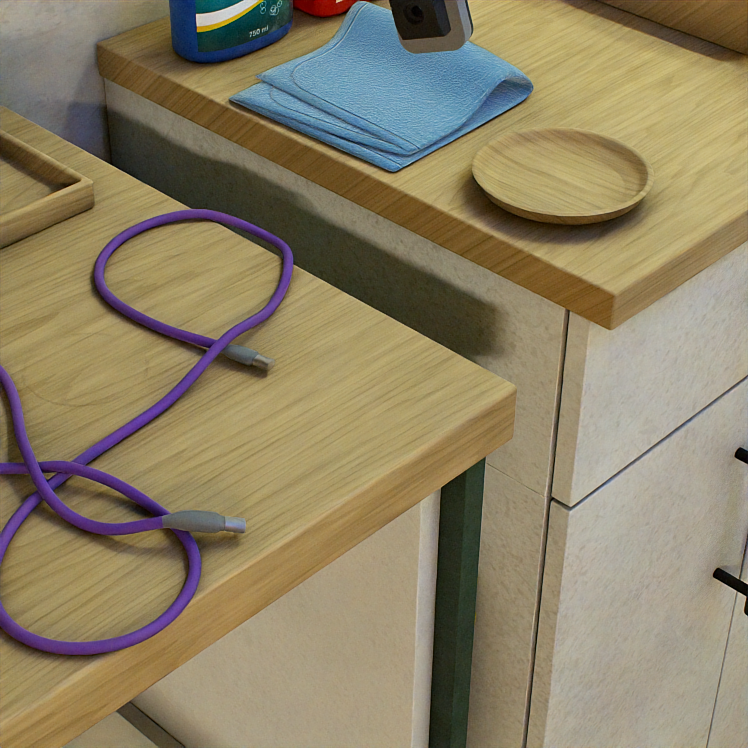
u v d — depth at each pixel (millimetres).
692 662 1422
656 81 1230
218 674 1248
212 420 889
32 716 725
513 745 1286
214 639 804
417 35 486
